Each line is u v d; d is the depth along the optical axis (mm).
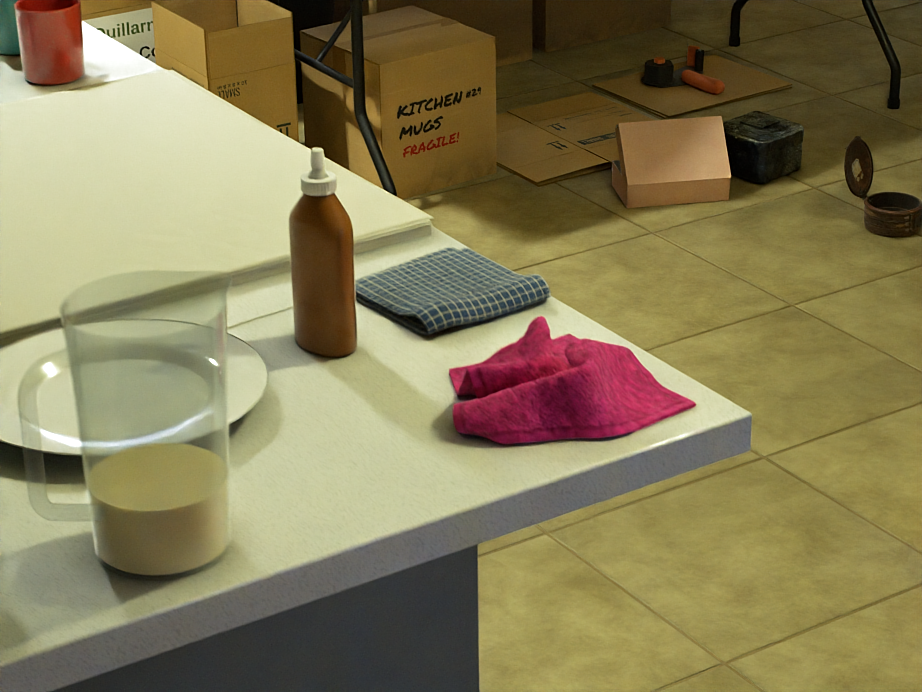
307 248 2003
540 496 1825
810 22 6008
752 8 6133
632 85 5528
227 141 2525
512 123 5270
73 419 1924
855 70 5633
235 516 1779
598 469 1850
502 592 3391
